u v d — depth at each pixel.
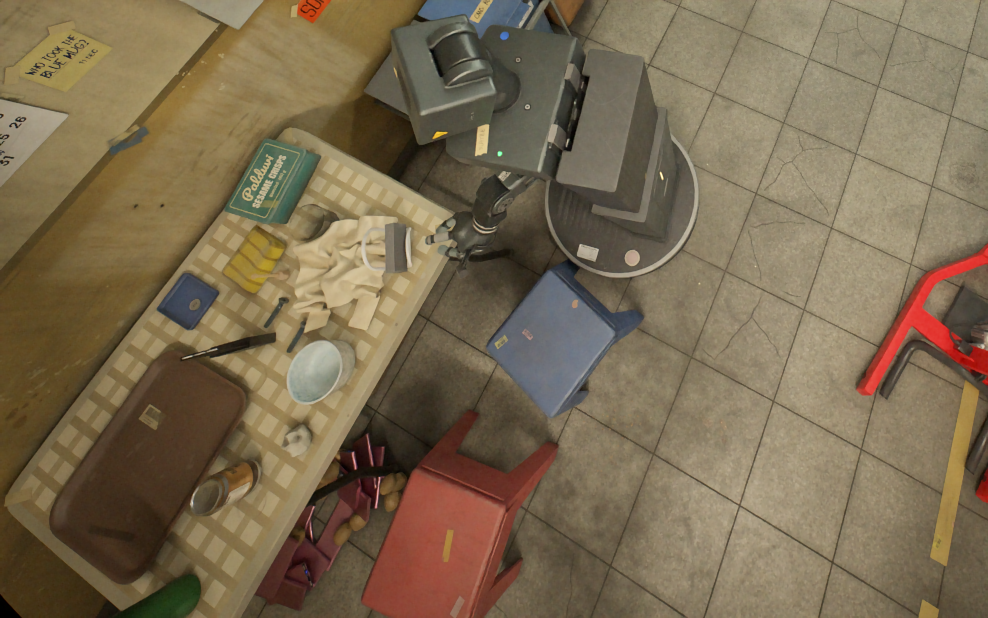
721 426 1.792
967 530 1.662
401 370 1.893
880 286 1.946
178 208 1.332
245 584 1.123
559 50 0.806
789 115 2.219
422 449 1.797
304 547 1.683
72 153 1.080
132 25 1.089
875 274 1.963
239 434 1.229
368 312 1.316
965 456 1.734
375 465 1.752
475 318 1.953
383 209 1.421
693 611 1.610
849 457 1.745
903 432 1.766
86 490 1.196
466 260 1.164
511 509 1.436
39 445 1.247
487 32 0.823
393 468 1.757
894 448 1.750
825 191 2.090
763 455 1.755
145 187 1.238
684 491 1.725
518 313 1.574
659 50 2.358
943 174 2.098
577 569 1.658
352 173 1.463
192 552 1.148
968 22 2.356
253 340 1.240
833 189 2.092
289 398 1.253
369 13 1.683
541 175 0.760
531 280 1.998
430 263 1.362
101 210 1.171
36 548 1.330
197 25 1.206
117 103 1.118
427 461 1.474
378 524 1.722
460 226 1.199
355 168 1.469
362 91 1.786
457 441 1.625
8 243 1.042
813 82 2.272
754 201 2.085
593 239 1.819
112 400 1.267
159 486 1.194
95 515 1.177
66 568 1.433
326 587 1.666
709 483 1.731
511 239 2.060
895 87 2.249
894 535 1.663
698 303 1.947
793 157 2.148
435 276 1.371
